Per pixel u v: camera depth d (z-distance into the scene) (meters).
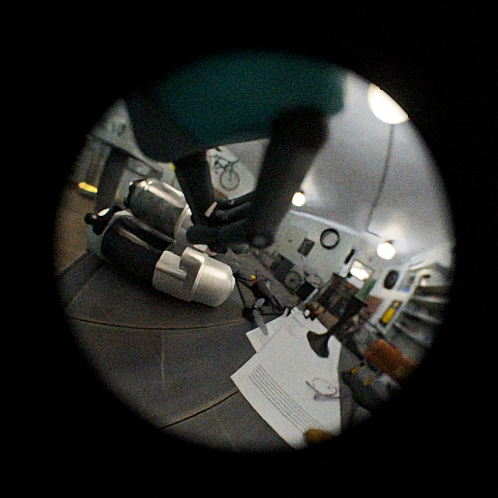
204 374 0.064
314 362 0.132
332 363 0.135
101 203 0.131
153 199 0.076
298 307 0.363
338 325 0.177
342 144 0.749
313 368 0.117
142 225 0.104
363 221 1.724
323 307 3.315
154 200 0.077
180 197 0.096
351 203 1.615
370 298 2.170
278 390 0.070
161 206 0.082
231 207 0.076
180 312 0.119
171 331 0.087
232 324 0.158
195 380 0.053
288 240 4.150
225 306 0.191
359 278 3.052
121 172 0.150
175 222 0.093
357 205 1.516
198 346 0.092
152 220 0.084
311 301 2.686
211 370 0.072
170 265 0.105
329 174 1.414
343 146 0.765
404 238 0.924
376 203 1.065
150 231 0.108
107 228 0.060
